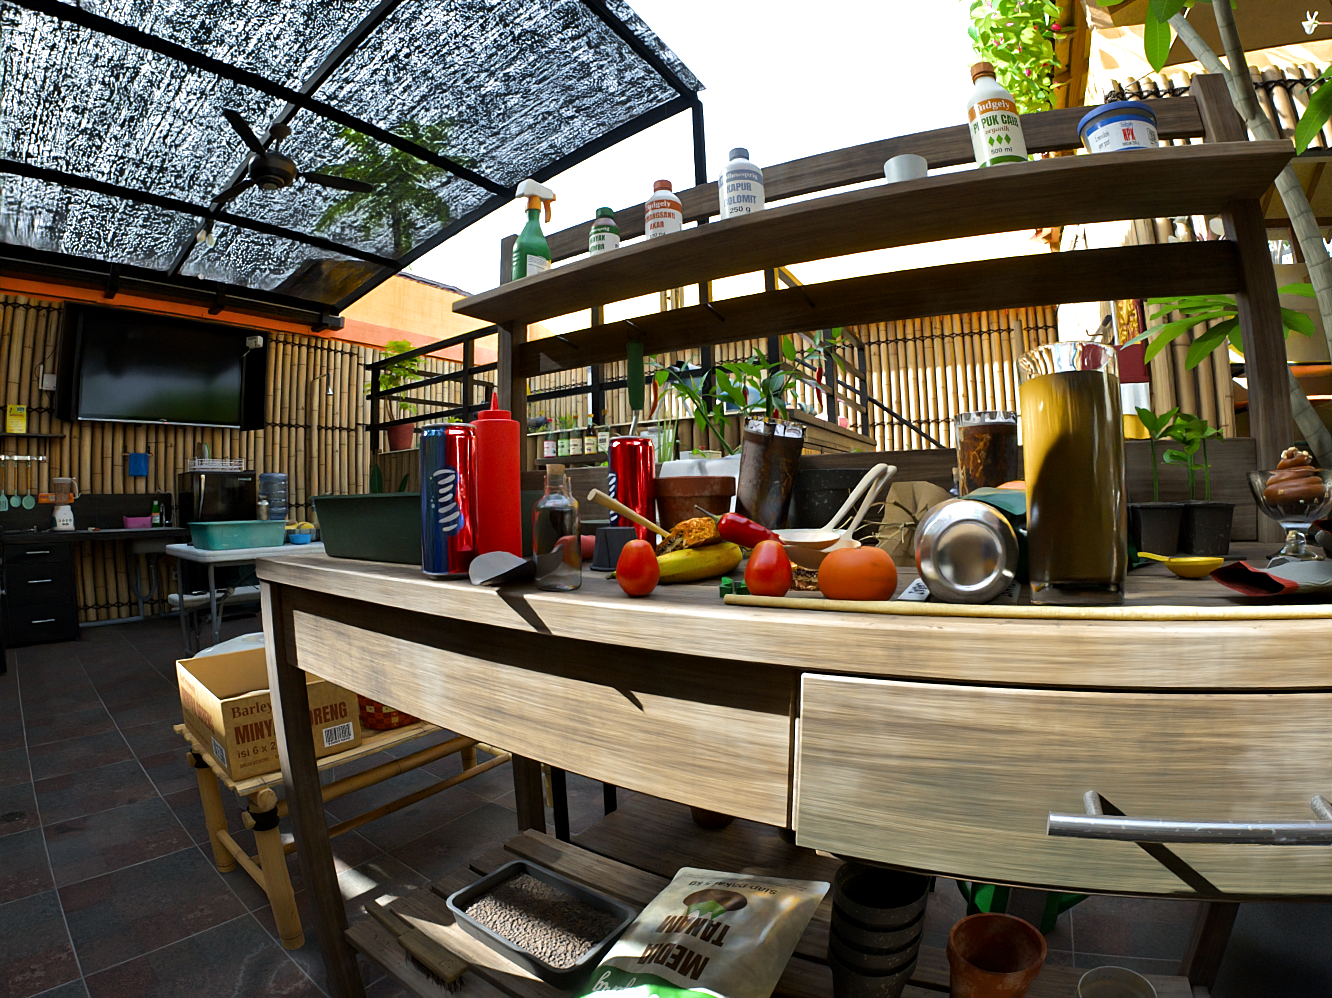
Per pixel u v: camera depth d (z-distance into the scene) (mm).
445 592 512
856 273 5799
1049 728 265
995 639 283
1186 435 488
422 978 683
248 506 4324
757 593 398
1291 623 212
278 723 749
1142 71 1696
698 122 3186
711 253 857
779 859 1162
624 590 442
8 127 1971
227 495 4168
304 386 5361
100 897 923
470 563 495
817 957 736
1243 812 205
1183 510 478
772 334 896
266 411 5026
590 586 502
